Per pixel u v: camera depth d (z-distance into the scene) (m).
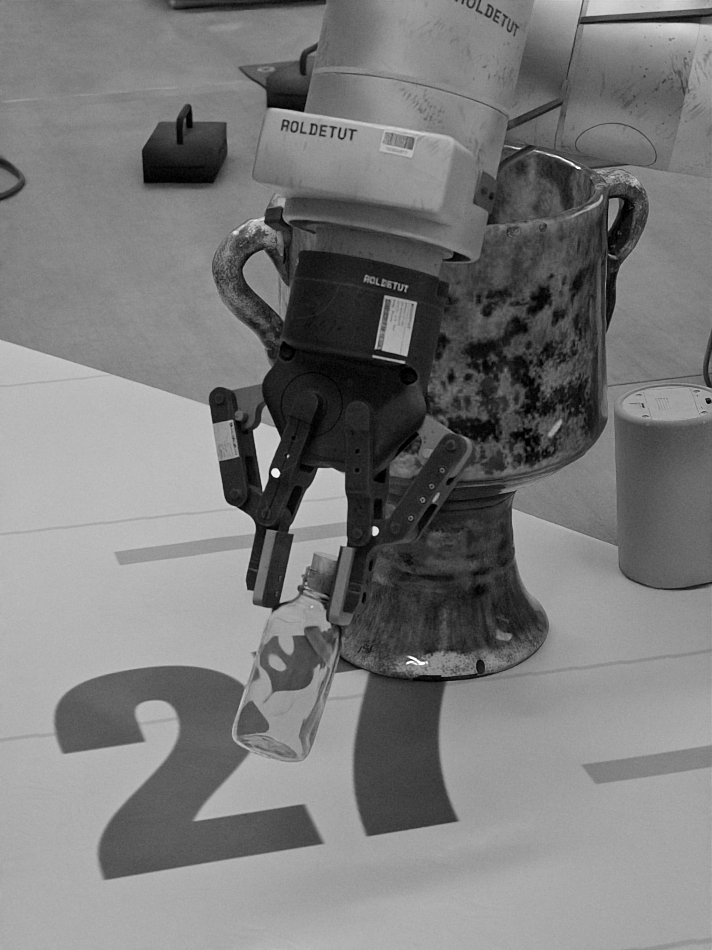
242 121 2.738
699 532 1.552
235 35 3.162
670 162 1.213
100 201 2.445
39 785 1.349
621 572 1.594
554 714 1.414
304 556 1.629
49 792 1.342
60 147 2.647
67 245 2.306
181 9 3.324
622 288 2.152
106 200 2.448
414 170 1.073
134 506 1.713
